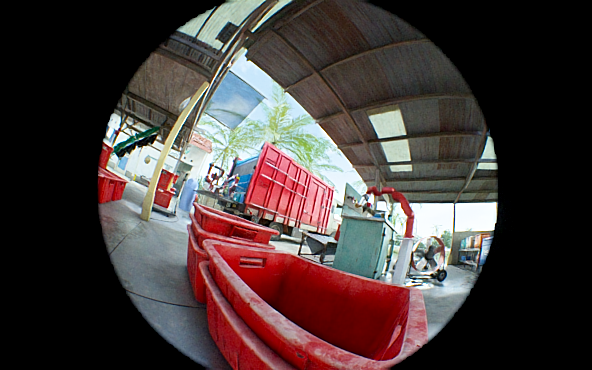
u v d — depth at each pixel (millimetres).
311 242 2268
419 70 1034
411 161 2797
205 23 886
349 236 1719
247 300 170
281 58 1652
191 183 3913
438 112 1418
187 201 3735
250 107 2847
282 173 3998
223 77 2124
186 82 1709
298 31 1154
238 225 604
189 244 750
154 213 1614
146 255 551
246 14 973
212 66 1838
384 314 295
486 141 960
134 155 4070
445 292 771
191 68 1349
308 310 464
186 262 832
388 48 942
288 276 605
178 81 1636
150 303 241
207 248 343
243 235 995
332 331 360
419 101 1482
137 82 1189
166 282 462
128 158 3835
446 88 963
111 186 681
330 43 1251
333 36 1129
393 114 1996
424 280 1443
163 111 2368
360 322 327
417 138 2072
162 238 983
